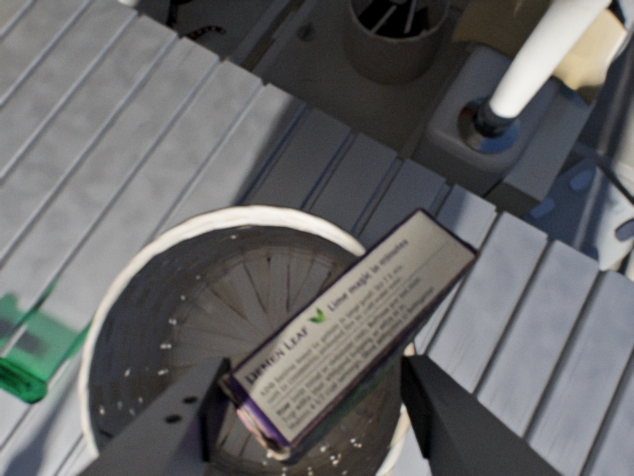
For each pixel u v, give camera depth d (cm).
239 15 103.4
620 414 39.2
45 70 47.5
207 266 41.4
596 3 34.9
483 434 9.8
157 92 46.9
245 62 101.5
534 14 61.1
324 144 45.4
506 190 64.2
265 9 103.8
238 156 45.1
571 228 135.5
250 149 45.3
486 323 41.1
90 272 42.3
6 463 38.4
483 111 54.3
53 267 42.4
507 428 10.1
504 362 40.3
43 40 48.4
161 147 45.4
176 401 11.4
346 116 97.1
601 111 147.1
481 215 43.6
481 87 59.6
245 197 45.0
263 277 42.0
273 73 99.7
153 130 45.8
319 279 42.0
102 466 8.8
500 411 39.3
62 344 40.7
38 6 49.4
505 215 43.6
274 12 103.7
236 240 39.7
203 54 47.9
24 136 45.7
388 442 31.5
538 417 39.6
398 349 14.2
